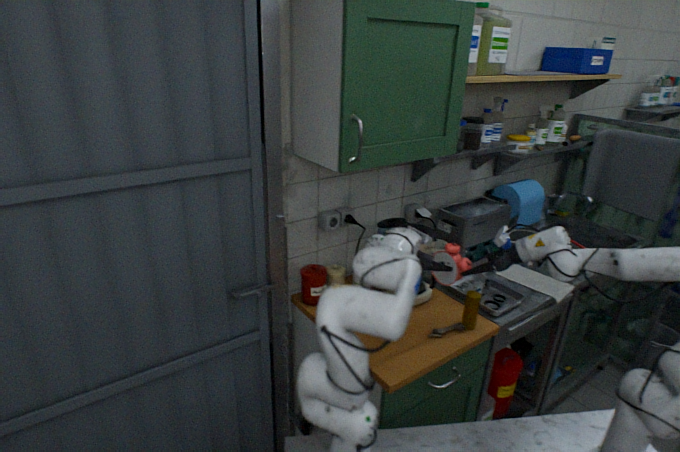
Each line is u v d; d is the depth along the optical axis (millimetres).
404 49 1272
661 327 2708
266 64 1307
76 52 1039
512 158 2165
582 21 2291
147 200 1260
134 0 1072
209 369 1600
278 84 1352
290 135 1491
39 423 1294
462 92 1470
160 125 1210
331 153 1301
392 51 1249
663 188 2201
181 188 1302
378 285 889
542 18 2083
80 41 1036
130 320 1354
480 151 1854
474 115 2031
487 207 2100
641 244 2286
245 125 1352
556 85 2348
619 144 2322
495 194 2247
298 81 1370
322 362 910
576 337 2781
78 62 1048
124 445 1496
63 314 1229
